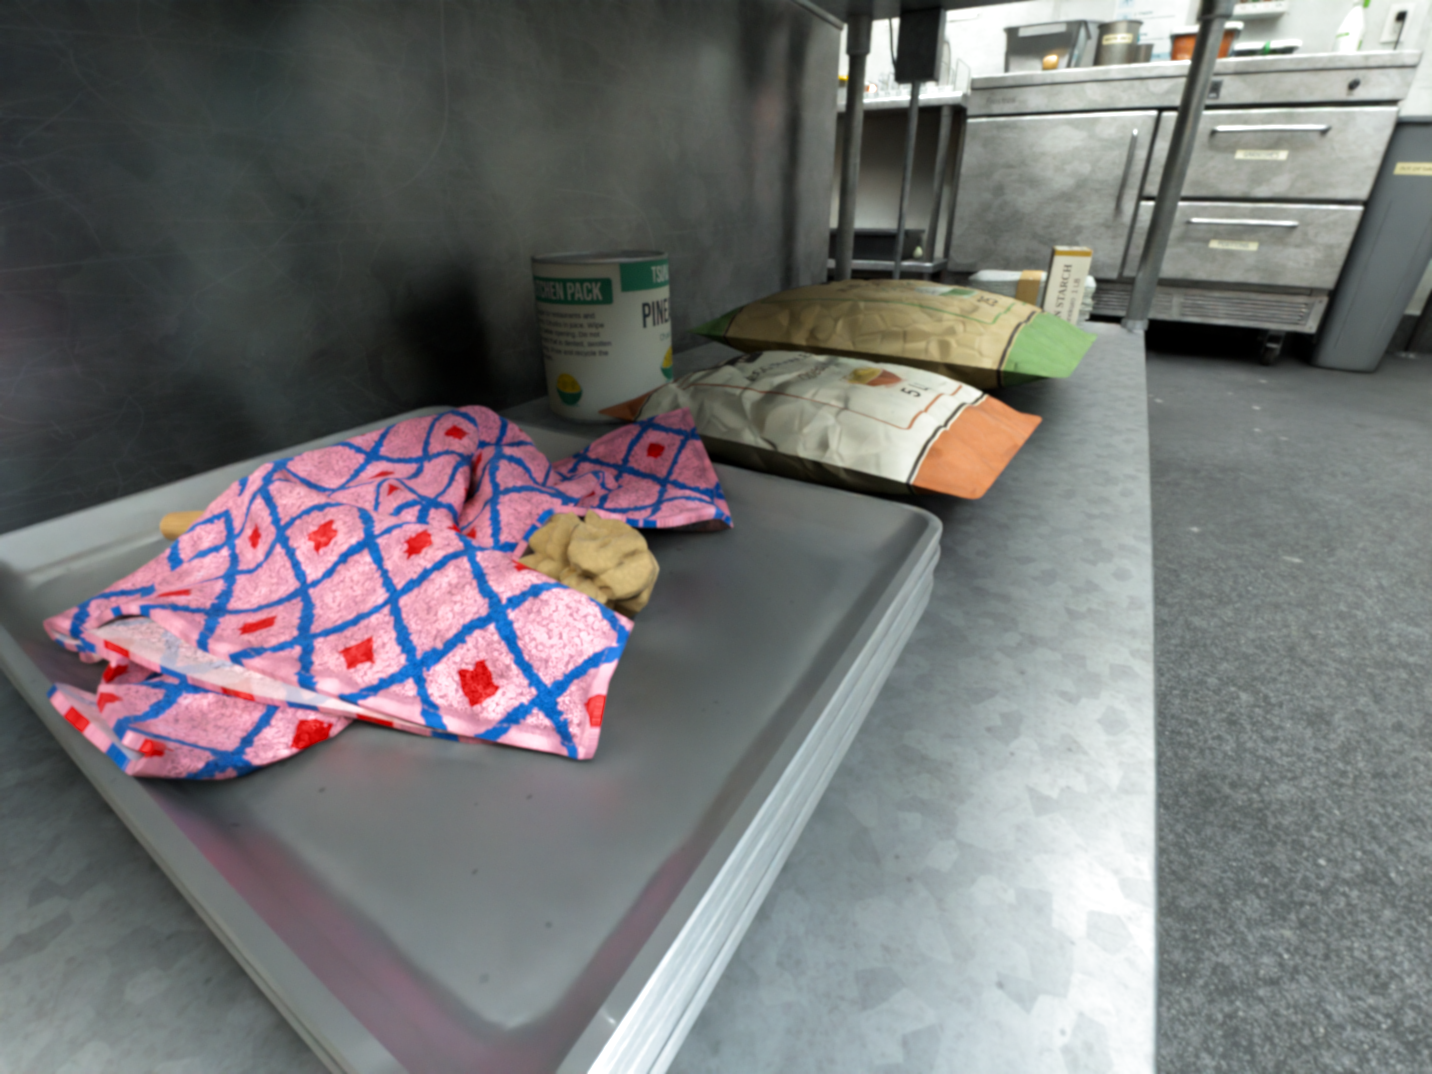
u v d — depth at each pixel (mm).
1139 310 1254
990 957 206
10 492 457
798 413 522
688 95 1017
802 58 1295
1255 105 1812
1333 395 1786
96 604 291
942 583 414
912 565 301
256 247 559
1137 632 363
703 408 570
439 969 164
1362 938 445
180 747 198
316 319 619
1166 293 2140
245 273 557
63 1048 180
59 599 324
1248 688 690
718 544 373
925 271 2748
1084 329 1267
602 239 932
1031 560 439
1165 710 663
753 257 1319
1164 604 840
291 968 141
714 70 1059
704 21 1006
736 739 237
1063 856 238
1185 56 1876
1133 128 1941
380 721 233
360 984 149
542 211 826
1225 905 472
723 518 363
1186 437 1451
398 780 220
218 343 552
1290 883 486
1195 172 1906
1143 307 1250
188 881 159
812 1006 194
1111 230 2081
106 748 196
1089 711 307
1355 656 735
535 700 231
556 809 209
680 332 1160
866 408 512
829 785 270
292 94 552
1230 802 556
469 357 785
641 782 219
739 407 551
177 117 488
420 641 243
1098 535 471
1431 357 2281
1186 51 1870
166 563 319
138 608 253
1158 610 828
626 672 271
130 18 448
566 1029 148
